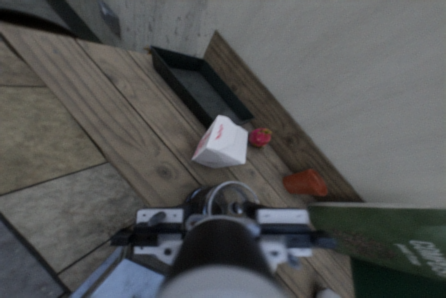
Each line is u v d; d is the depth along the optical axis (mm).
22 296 514
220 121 239
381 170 364
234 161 226
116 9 680
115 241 93
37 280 546
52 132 792
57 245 613
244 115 468
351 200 438
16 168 653
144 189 211
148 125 275
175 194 234
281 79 395
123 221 778
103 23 823
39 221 617
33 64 208
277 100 416
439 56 230
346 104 337
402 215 288
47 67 217
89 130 208
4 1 998
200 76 476
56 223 641
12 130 706
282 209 111
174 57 379
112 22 708
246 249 54
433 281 389
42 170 698
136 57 345
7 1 1010
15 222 581
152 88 324
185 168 276
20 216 596
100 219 730
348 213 360
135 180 210
